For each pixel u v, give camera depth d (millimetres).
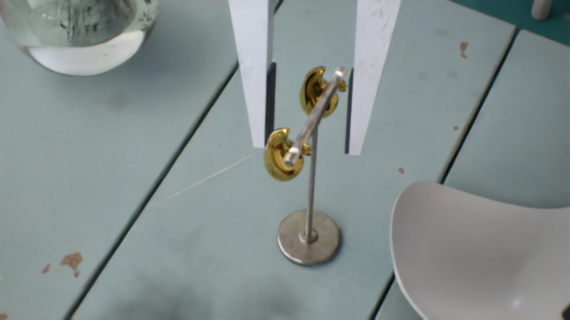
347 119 527
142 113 648
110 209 613
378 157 635
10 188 619
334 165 631
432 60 674
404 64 672
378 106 654
